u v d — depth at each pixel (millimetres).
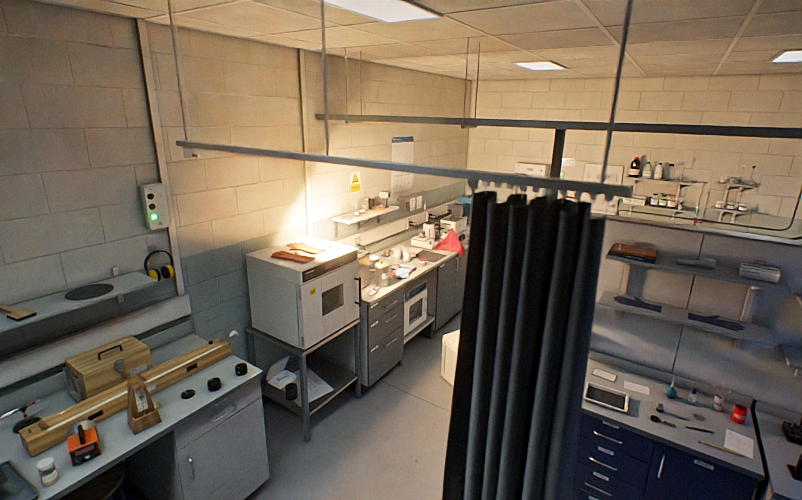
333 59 3400
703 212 4488
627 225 2286
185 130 1698
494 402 1062
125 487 2547
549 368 957
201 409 2058
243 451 2376
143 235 2390
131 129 2245
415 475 2753
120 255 2306
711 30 2128
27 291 1989
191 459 2095
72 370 2054
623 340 2437
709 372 2228
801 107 3884
